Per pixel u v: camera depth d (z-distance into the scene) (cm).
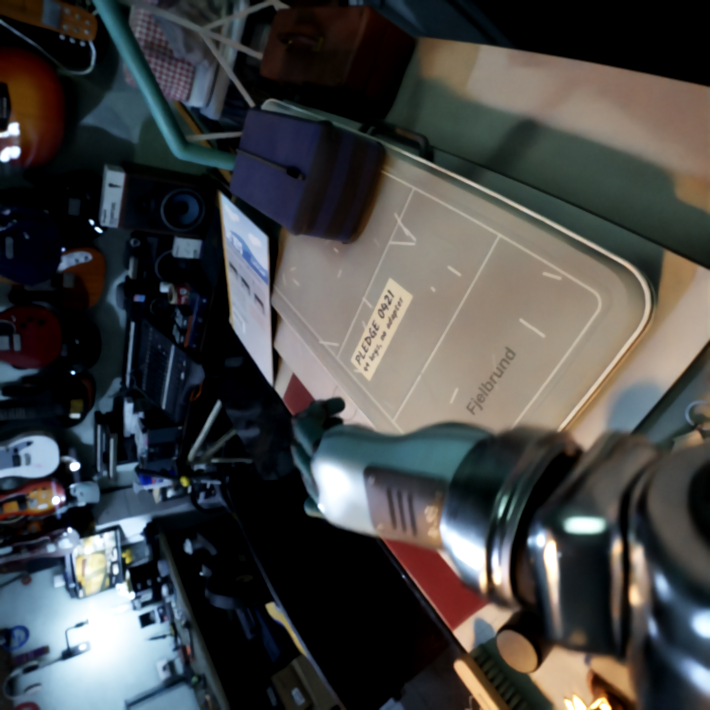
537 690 48.4
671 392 37.4
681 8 52.3
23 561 212.8
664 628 6.9
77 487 232.1
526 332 41.1
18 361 156.5
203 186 165.8
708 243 34.3
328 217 53.1
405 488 14.9
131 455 231.9
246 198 61.4
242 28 100.1
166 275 186.7
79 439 235.3
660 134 36.6
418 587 67.4
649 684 8.0
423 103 59.8
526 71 46.9
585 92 41.8
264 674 242.4
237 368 115.6
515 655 45.6
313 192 50.1
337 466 17.1
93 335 189.2
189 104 119.3
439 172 48.7
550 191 46.1
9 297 153.9
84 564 246.1
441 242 48.8
